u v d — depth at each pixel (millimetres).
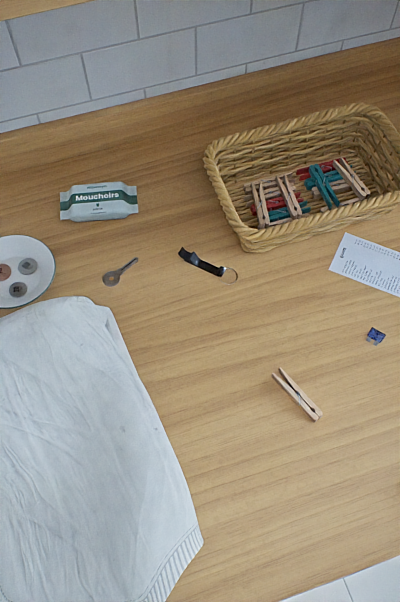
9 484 582
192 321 707
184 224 775
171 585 549
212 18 727
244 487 614
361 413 651
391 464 624
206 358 684
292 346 690
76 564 561
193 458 629
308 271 738
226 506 606
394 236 761
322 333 697
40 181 811
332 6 769
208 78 808
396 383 667
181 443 637
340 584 1382
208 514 602
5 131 775
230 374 674
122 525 557
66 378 610
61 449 588
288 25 774
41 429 590
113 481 575
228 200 701
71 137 798
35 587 556
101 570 554
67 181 811
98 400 599
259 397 660
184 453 632
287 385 656
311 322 704
